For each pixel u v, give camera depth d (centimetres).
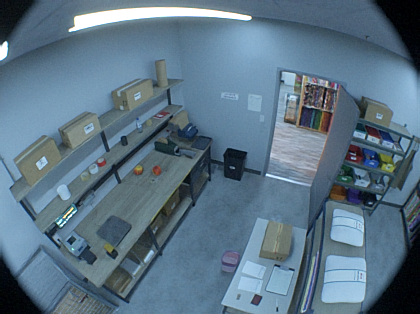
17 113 112.7
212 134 388.4
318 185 291.2
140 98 222.3
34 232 140.1
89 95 186.3
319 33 210.3
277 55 258.1
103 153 225.8
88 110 190.5
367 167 240.4
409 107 183.4
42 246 146.2
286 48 246.0
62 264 174.6
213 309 195.8
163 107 320.3
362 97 220.0
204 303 203.3
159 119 286.1
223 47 285.4
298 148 460.0
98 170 199.2
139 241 262.1
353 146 267.6
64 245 172.4
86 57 166.4
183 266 249.2
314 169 396.5
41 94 132.1
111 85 211.2
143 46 238.2
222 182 382.1
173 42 294.3
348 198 292.9
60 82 148.0
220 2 83.5
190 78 340.6
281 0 58.3
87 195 200.3
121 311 185.3
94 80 186.4
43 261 147.5
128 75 231.5
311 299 99.3
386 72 183.9
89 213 213.9
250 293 151.6
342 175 272.9
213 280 230.7
